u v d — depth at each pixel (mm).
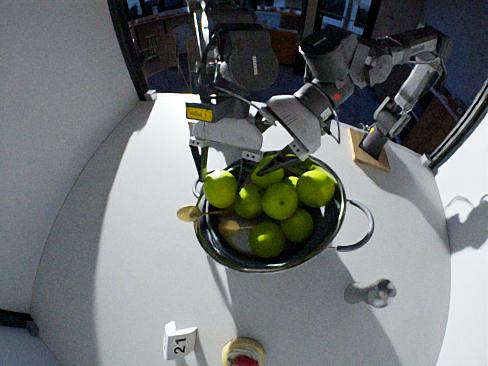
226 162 457
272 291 297
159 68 1643
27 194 235
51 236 314
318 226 312
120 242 335
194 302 282
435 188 419
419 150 1104
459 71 614
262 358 198
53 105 268
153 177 431
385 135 389
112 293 270
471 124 226
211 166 450
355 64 173
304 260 207
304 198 287
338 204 267
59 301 220
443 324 160
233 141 262
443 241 310
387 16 1252
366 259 319
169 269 314
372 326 231
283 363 212
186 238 351
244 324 261
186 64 2654
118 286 281
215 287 300
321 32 162
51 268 264
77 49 260
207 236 310
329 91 212
